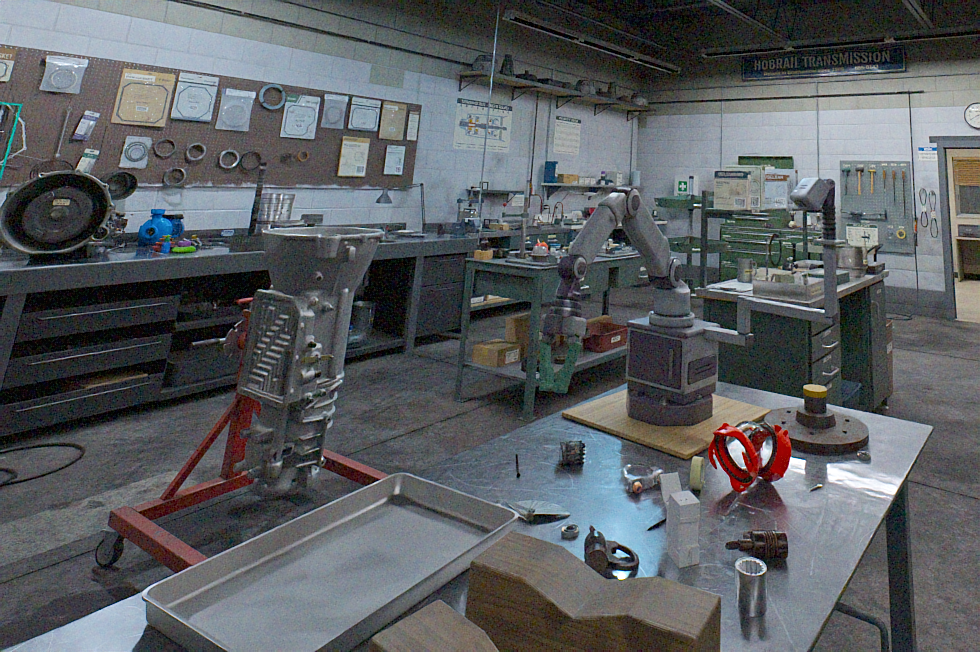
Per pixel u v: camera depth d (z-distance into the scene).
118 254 4.109
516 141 8.200
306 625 0.869
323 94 6.051
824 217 1.527
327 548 1.043
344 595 0.930
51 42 4.472
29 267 3.521
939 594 2.414
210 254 4.226
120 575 2.385
